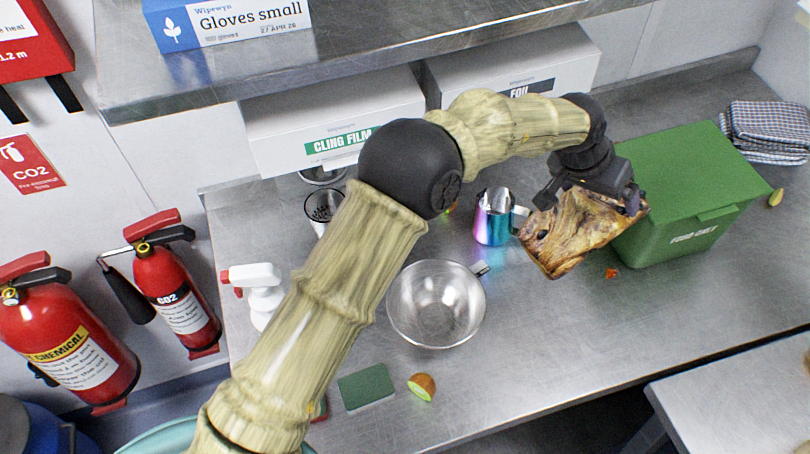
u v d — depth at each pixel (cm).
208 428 52.7
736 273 127.9
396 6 91.0
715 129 124.1
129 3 92.3
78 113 113.1
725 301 124.2
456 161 53.8
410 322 121.6
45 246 136.7
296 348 52.1
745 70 163.9
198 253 154.8
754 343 120.7
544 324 121.9
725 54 158.7
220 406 52.5
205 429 52.4
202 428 52.5
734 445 106.8
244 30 85.9
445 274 124.1
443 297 125.1
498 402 112.8
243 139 130.0
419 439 109.3
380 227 52.3
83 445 179.0
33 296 132.7
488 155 58.7
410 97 103.0
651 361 117.0
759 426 108.6
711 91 159.7
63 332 136.0
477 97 59.2
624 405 183.3
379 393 111.0
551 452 175.7
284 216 139.1
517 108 61.3
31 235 133.0
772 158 143.7
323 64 84.4
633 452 135.6
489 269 129.5
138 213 137.6
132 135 120.7
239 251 133.7
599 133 75.7
